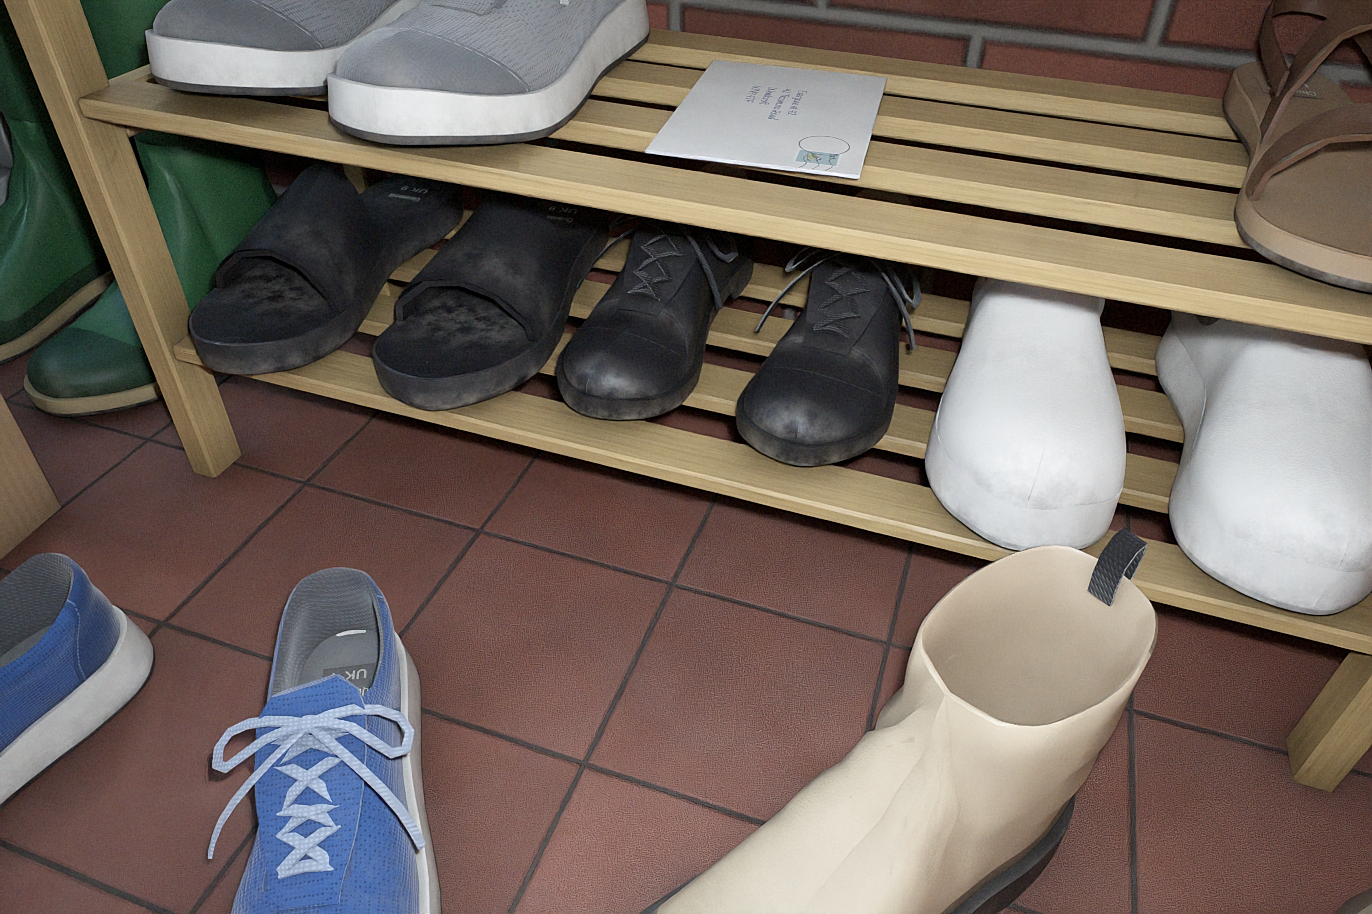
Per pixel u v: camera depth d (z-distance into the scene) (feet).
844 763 1.429
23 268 2.801
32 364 2.522
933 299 2.404
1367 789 1.788
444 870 1.629
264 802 1.461
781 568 2.199
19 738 1.699
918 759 1.318
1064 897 1.616
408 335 2.076
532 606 2.093
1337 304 1.303
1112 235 2.349
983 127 1.794
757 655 2.002
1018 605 1.513
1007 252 1.401
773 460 1.895
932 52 2.235
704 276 2.145
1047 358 1.722
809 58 2.098
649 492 2.394
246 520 2.284
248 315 2.124
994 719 1.207
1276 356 1.695
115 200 1.943
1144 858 1.673
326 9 1.820
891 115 1.833
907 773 1.325
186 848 1.649
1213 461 1.635
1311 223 1.386
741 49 2.138
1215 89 2.088
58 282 2.901
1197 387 1.948
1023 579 1.470
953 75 2.029
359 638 1.892
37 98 2.687
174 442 2.506
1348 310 1.290
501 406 2.015
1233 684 1.970
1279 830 1.719
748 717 1.882
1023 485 1.575
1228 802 1.760
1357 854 1.687
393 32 1.553
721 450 1.916
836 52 2.136
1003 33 2.161
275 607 2.075
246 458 2.462
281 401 2.656
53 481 2.377
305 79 1.768
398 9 2.035
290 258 2.099
